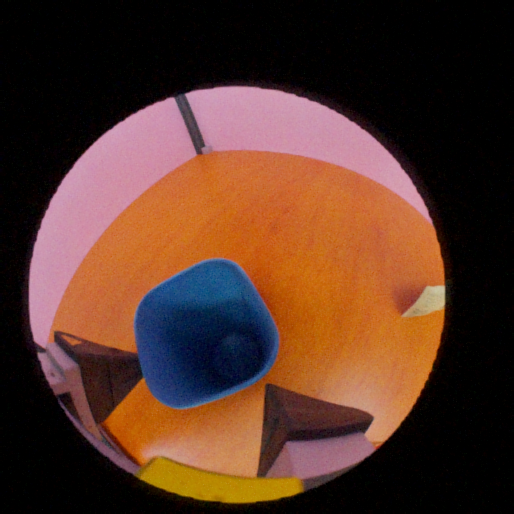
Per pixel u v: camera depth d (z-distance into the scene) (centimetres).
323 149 28.8
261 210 24.9
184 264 22.9
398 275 15.8
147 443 12.7
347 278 17.4
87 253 34.1
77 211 25.7
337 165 30.4
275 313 17.5
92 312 23.4
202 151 45.9
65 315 25.9
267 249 21.2
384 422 8.8
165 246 25.6
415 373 9.7
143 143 30.0
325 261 18.9
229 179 32.0
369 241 18.9
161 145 35.3
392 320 13.9
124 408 15.2
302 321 16.5
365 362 13.1
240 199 27.4
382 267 16.8
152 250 25.9
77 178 19.4
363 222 20.5
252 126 32.0
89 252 33.9
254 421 13.1
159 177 42.7
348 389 12.4
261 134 33.8
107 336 20.4
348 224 20.8
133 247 27.9
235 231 23.8
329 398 12.6
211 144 44.2
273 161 33.9
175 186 36.3
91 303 24.5
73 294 28.0
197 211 28.1
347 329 15.0
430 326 11.1
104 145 19.4
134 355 7.4
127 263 26.2
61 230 23.4
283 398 5.5
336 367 13.7
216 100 24.0
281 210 24.2
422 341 11.0
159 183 41.0
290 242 21.1
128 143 25.9
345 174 27.8
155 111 22.1
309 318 16.5
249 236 22.8
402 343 12.3
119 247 29.5
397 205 21.3
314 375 13.9
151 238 27.6
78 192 22.7
